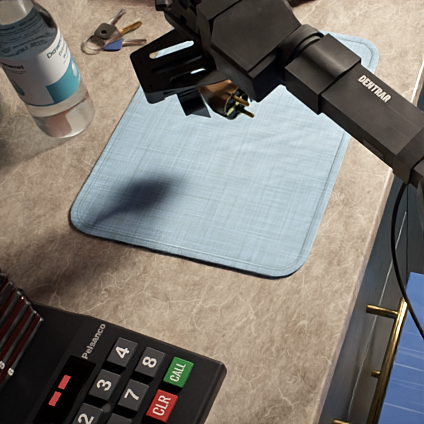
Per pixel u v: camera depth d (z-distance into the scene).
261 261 0.815
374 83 0.600
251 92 0.614
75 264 0.824
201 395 0.717
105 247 0.834
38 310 0.760
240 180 0.871
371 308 0.908
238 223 0.841
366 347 0.970
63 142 0.912
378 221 0.859
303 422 0.726
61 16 0.989
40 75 0.832
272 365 0.756
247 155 0.890
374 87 0.598
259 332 0.775
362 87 0.597
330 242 0.828
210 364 0.732
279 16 0.614
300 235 0.830
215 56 0.616
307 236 0.829
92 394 0.707
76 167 0.892
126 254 0.829
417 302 0.974
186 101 0.770
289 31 0.608
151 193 0.866
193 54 0.747
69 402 0.705
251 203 0.854
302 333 0.773
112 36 0.995
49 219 0.856
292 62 0.602
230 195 0.861
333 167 0.877
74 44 0.996
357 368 0.933
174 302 0.796
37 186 0.880
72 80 0.867
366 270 0.859
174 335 0.777
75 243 0.838
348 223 0.839
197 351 0.767
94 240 0.839
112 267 0.821
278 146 0.895
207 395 0.718
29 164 0.897
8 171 0.893
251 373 0.753
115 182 0.876
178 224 0.843
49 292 0.808
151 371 0.721
